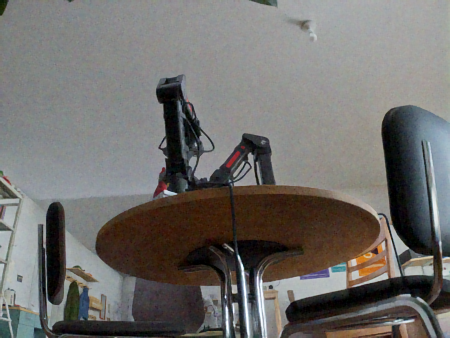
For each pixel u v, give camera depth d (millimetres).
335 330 768
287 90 2993
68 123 3201
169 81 1103
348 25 2390
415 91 3039
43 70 2588
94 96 2910
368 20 2347
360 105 3205
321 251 1258
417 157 653
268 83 2907
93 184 4283
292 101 3124
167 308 1859
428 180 591
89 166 3904
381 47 2575
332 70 2795
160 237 1023
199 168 4079
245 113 3244
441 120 735
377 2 2207
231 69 2747
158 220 907
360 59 2689
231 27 2386
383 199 4631
